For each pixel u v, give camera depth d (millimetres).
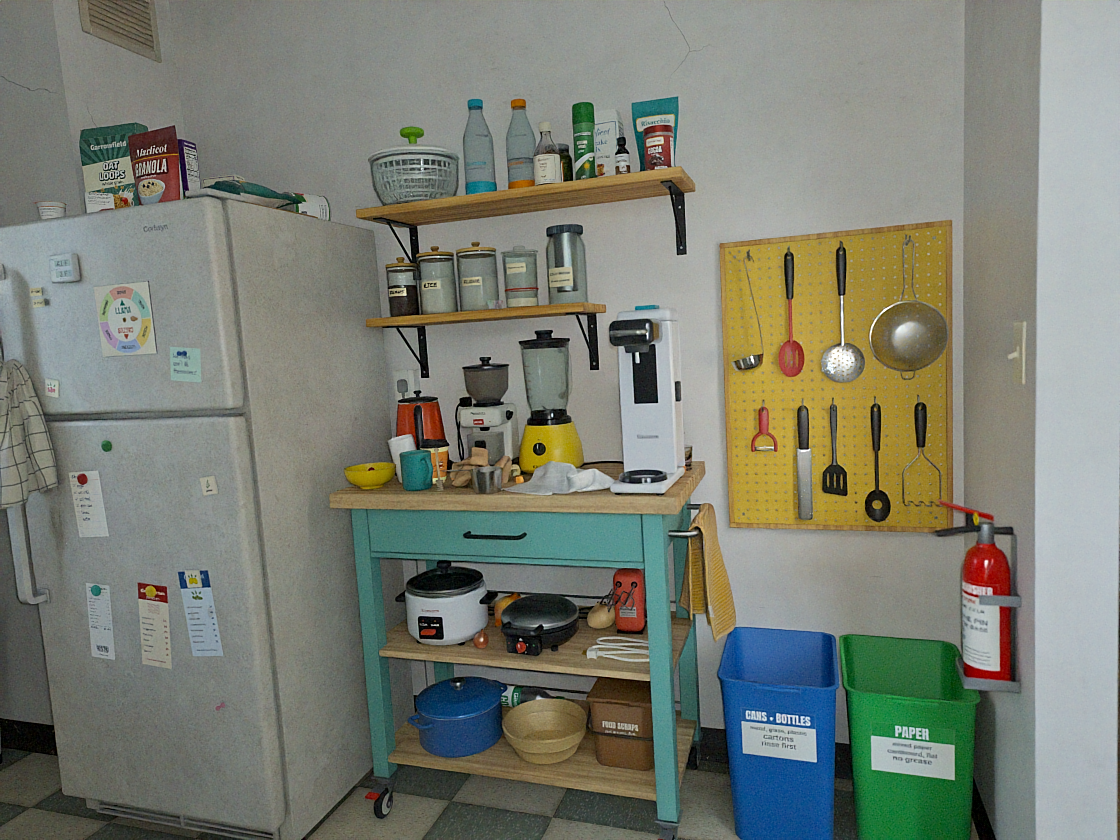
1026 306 1335
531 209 2167
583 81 2120
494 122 2219
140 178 1978
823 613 2082
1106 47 1203
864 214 1929
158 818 2070
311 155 2431
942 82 1840
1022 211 1349
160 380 1796
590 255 2173
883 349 1932
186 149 2246
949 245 1853
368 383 2281
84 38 2238
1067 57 1220
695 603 1871
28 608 2485
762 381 2060
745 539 2127
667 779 1788
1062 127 1233
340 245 2163
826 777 1786
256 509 1828
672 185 1921
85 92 2235
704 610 1874
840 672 2087
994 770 1686
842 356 1950
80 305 1847
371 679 2031
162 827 2090
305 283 2009
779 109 1964
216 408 1757
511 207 2116
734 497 2101
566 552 1804
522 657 1910
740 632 2129
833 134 1930
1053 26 1221
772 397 2035
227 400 1742
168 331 1770
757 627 2146
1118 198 1220
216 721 1868
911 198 1891
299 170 2452
